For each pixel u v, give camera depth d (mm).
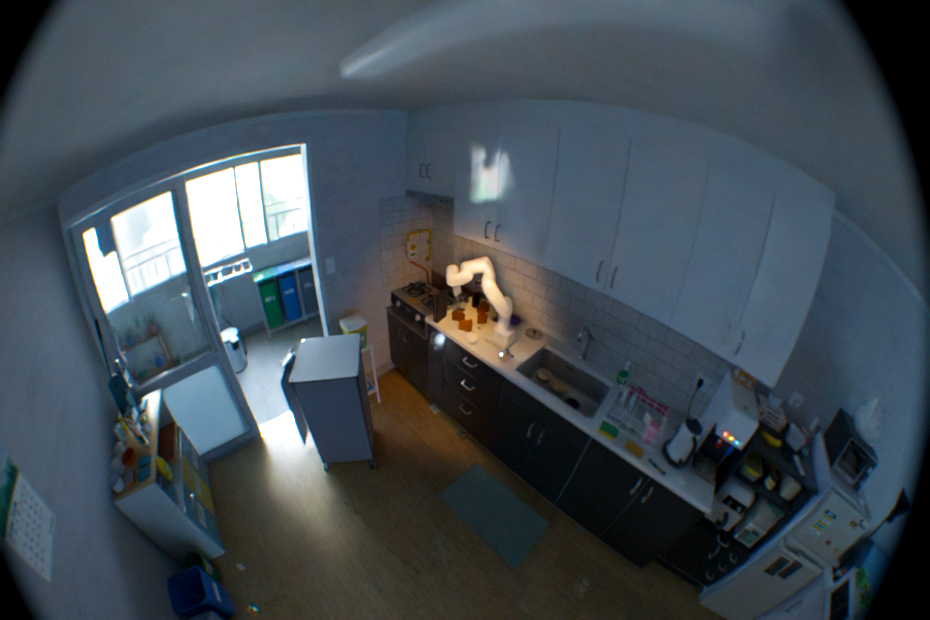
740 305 789
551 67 738
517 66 797
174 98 487
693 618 837
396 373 2998
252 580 1161
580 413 1581
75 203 510
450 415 2403
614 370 1713
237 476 1772
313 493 1813
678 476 1027
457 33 475
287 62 619
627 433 1273
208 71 446
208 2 181
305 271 3453
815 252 416
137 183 855
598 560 1426
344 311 2386
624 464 1226
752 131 450
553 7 302
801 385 671
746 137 527
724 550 825
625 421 1360
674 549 1124
